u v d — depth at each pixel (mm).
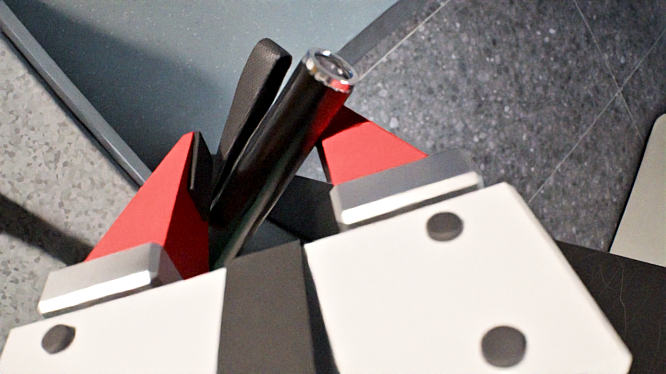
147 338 80
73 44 968
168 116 1061
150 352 77
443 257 78
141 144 1046
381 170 110
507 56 1388
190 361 74
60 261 181
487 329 64
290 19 1140
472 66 1345
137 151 1044
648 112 1668
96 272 100
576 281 69
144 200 130
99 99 1002
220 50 1088
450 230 80
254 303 76
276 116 126
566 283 68
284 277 80
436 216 83
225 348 69
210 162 164
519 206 82
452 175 96
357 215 96
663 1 1657
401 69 1263
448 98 1325
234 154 171
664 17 1666
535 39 1424
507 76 1395
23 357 83
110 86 1007
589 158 1562
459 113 1344
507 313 67
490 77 1372
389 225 87
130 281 97
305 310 71
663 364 158
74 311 98
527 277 71
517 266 73
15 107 169
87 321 86
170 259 107
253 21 1108
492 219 82
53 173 177
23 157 172
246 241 151
